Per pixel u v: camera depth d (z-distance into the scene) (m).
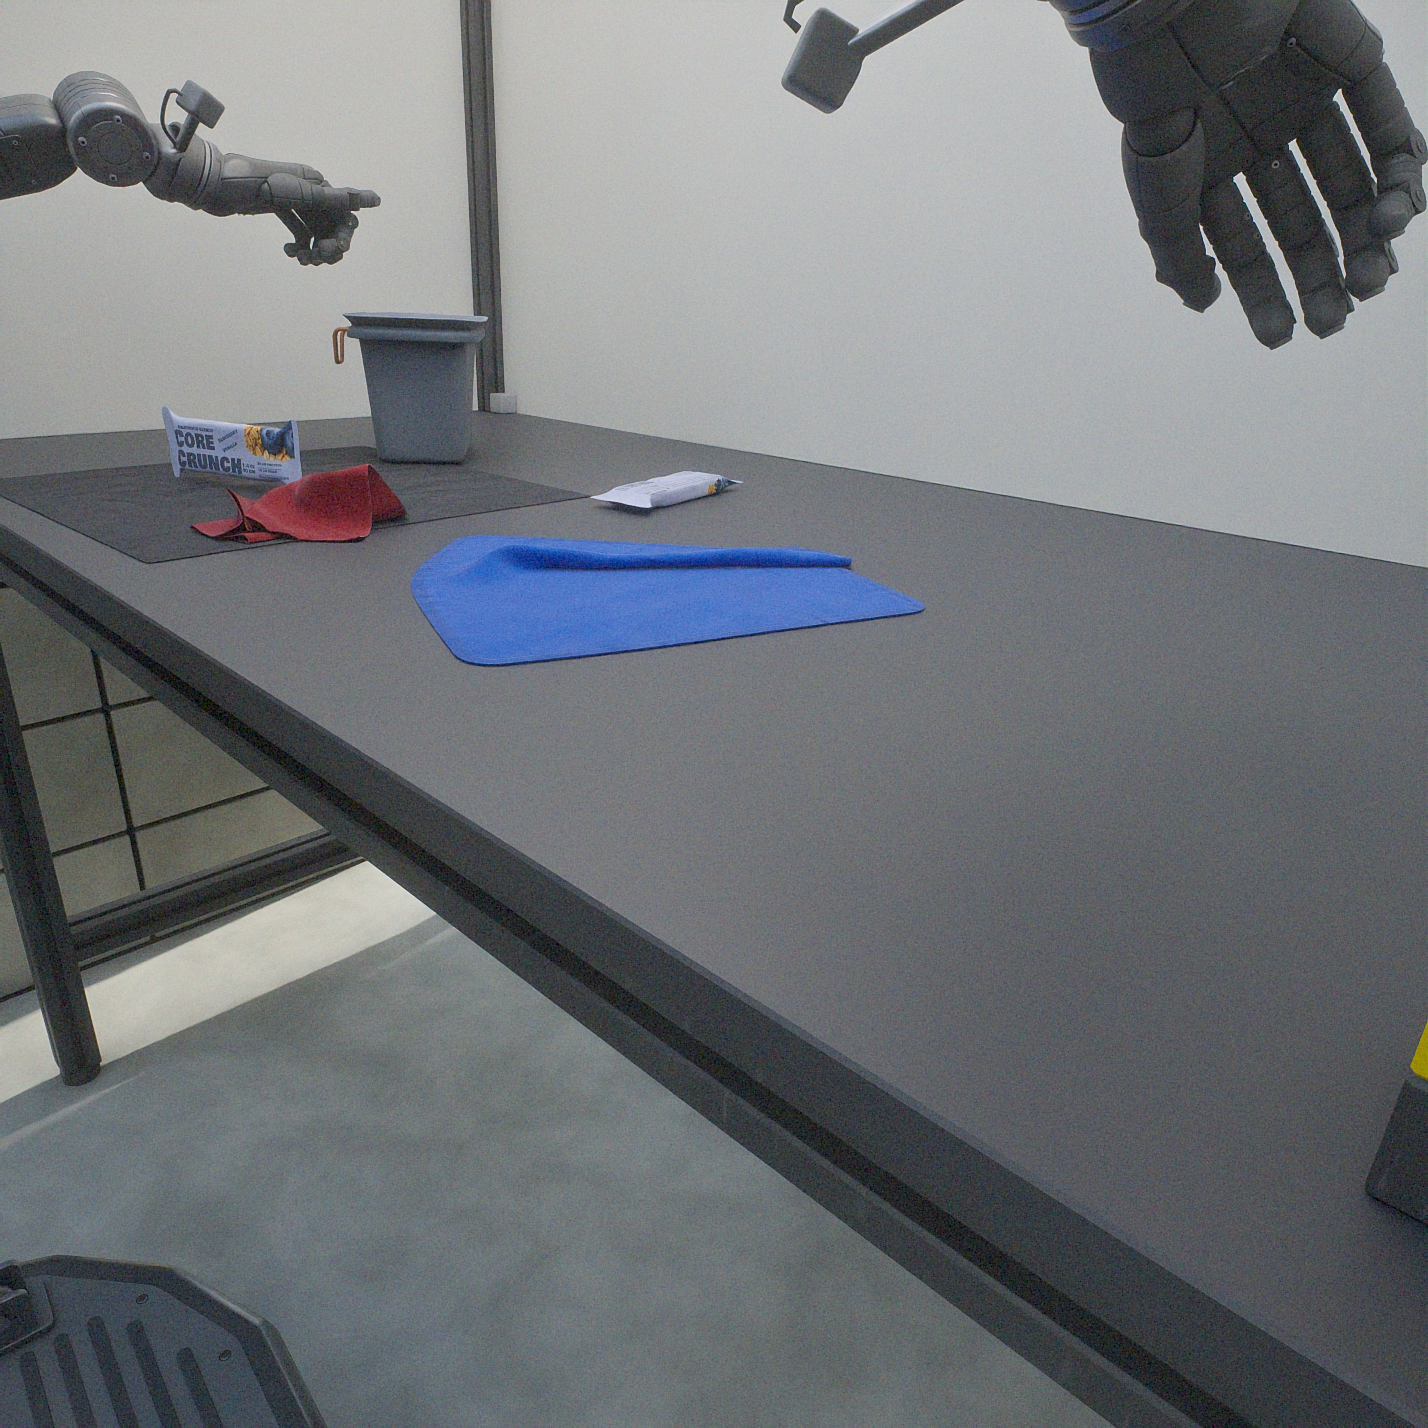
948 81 0.918
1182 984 0.274
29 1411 0.688
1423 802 0.385
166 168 0.854
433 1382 0.966
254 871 1.396
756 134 1.077
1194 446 0.851
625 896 0.305
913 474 1.047
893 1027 0.254
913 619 0.584
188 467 0.887
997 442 0.974
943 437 1.013
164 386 1.189
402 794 0.373
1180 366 0.843
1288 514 0.814
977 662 0.518
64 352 1.107
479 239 1.400
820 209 1.045
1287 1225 0.202
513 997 1.501
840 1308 1.054
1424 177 0.701
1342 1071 0.244
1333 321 0.377
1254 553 0.784
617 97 1.199
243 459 0.856
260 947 1.590
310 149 1.230
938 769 0.396
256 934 1.621
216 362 1.223
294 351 1.286
